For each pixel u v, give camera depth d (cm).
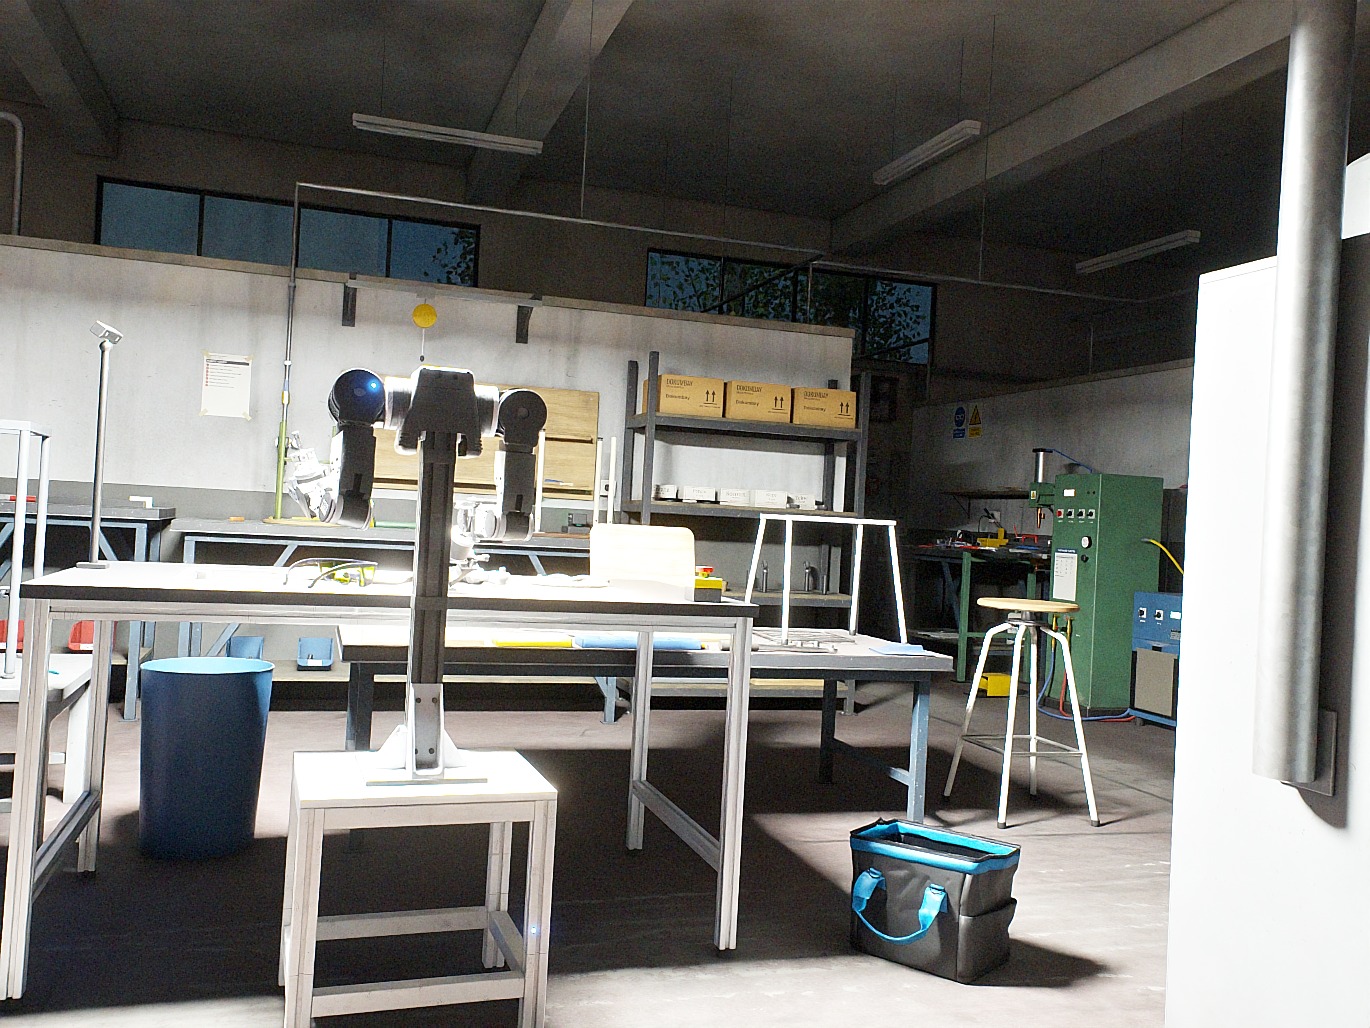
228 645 531.4
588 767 460.8
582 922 287.1
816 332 665.4
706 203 1172.5
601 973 256.2
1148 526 676.3
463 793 212.5
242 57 859.8
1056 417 839.8
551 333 621.4
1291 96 205.7
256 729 330.9
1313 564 200.7
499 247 1111.7
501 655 342.1
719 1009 241.0
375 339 594.8
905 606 1035.0
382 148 1057.8
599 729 542.8
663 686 592.0
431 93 909.7
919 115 899.0
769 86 855.5
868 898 272.1
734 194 1141.2
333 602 241.6
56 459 552.7
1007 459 895.8
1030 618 423.9
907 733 577.5
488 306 611.5
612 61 824.8
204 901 289.1
